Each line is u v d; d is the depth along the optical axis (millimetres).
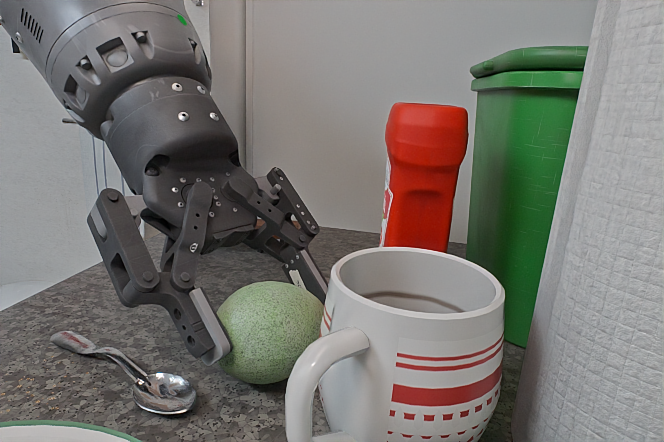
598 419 171
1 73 1318
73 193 1378
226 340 227
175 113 259
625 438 164
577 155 179
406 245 276
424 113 250
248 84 587
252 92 579
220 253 464
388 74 533
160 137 253
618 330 161
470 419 183
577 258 176
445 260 236
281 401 249
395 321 172
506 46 496
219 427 228
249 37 570
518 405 221
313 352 163
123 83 264
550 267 195
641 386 158
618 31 157
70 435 196
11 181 1419
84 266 1447
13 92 1326
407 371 174
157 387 251
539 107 264
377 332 176
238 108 588
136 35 260
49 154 1358
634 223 153
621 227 157
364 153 565
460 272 232
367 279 244
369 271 242
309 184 593
